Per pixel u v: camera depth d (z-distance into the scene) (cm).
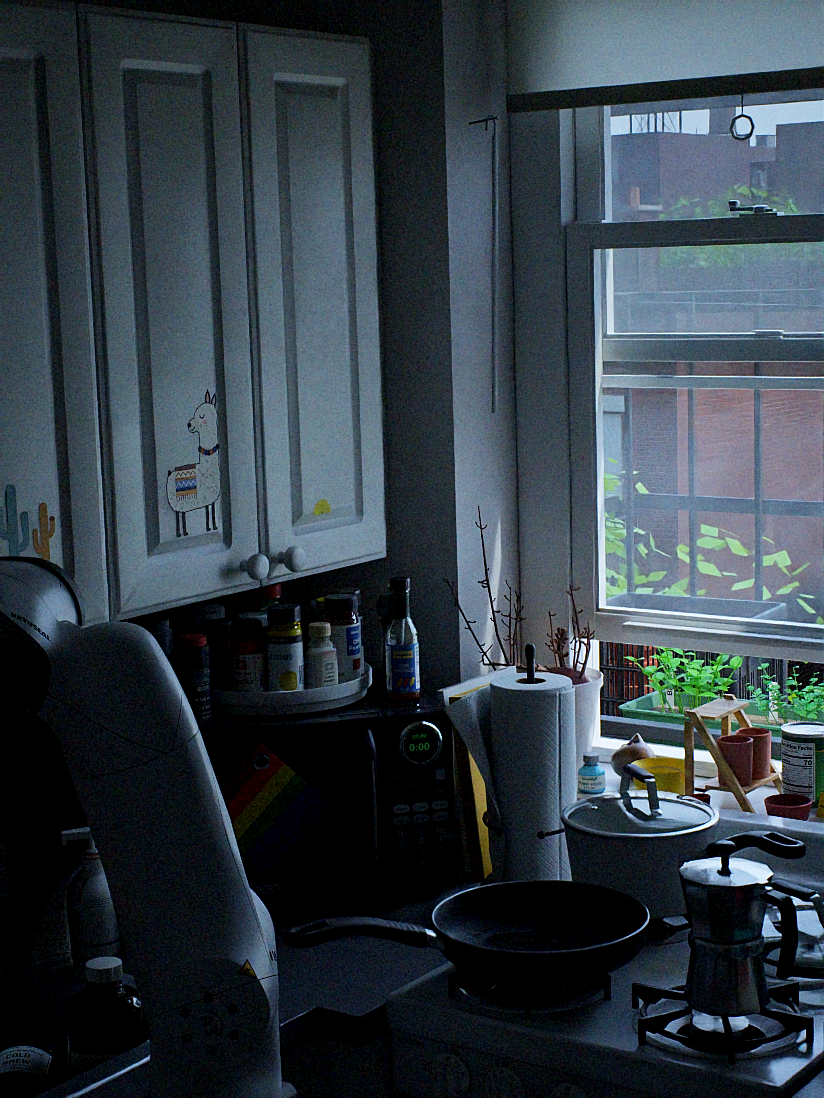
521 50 295.8
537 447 307.8
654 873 247.0
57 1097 211.1
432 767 272.7
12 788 279.3
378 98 295.6
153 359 251.4
